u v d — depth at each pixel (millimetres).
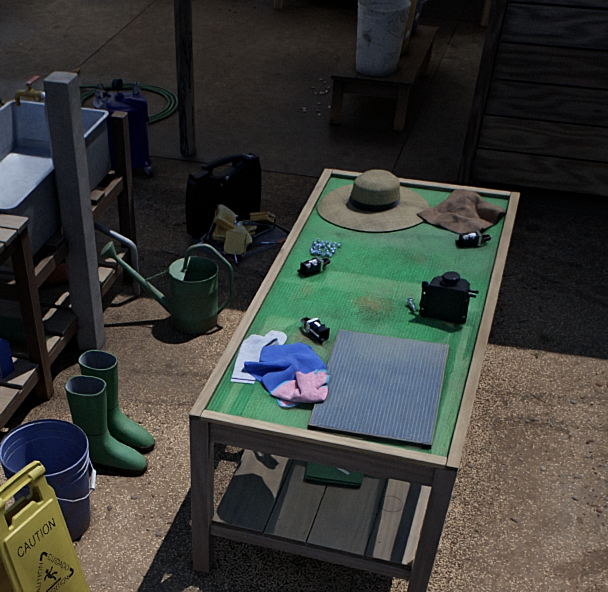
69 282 3962
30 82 3388
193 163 5475
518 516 3372
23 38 7046
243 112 5969
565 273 4522
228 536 3065
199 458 2831
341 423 2663
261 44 6828
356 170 5349
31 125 4125
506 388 3900
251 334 3022
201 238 4800
